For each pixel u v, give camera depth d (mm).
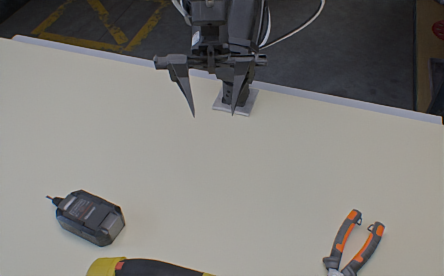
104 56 1125
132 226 761
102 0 3079
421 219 765
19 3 2994
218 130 926
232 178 834
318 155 873
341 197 800
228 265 707
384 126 929
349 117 950
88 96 1009
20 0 2998
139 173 845
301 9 2963
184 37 2737
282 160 864
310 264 707
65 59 1112
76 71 1076
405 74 2449
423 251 721
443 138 902
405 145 889
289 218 769
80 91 1022
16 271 704
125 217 774
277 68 2501
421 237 739
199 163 861
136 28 2816
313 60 2551
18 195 811
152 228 757
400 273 694
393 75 2444
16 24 2866
